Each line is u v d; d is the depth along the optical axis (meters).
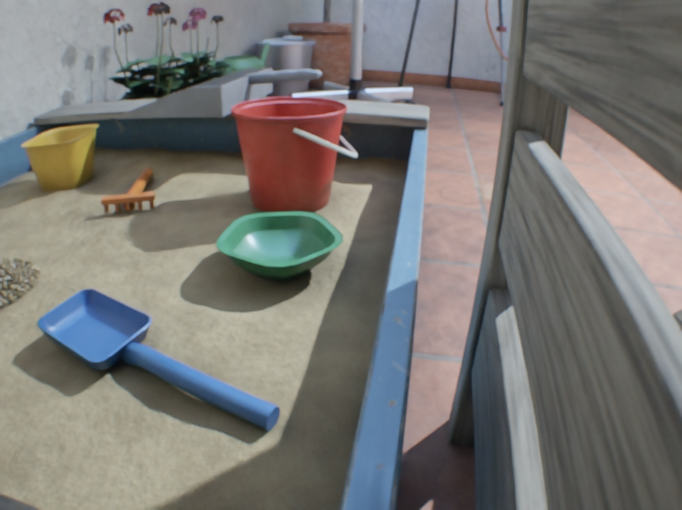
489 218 0.357
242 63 1.481
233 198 0.666
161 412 0.315
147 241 0.546
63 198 0.663
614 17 0.122
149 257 0.513
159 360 0.329
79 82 0.958
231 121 0.853
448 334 0.599
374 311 0.438
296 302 0.442
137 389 0.330
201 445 0.289
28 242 0.535
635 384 0.101
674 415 0.080
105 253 0.516
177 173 0.764
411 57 2.534
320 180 0.603
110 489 0.249
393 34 2.486
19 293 0.420
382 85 2.505
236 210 0.628
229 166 0.779
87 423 0.297
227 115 0.758
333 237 0.486
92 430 0.293
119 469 0.266
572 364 0.151
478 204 0.995
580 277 0.154
